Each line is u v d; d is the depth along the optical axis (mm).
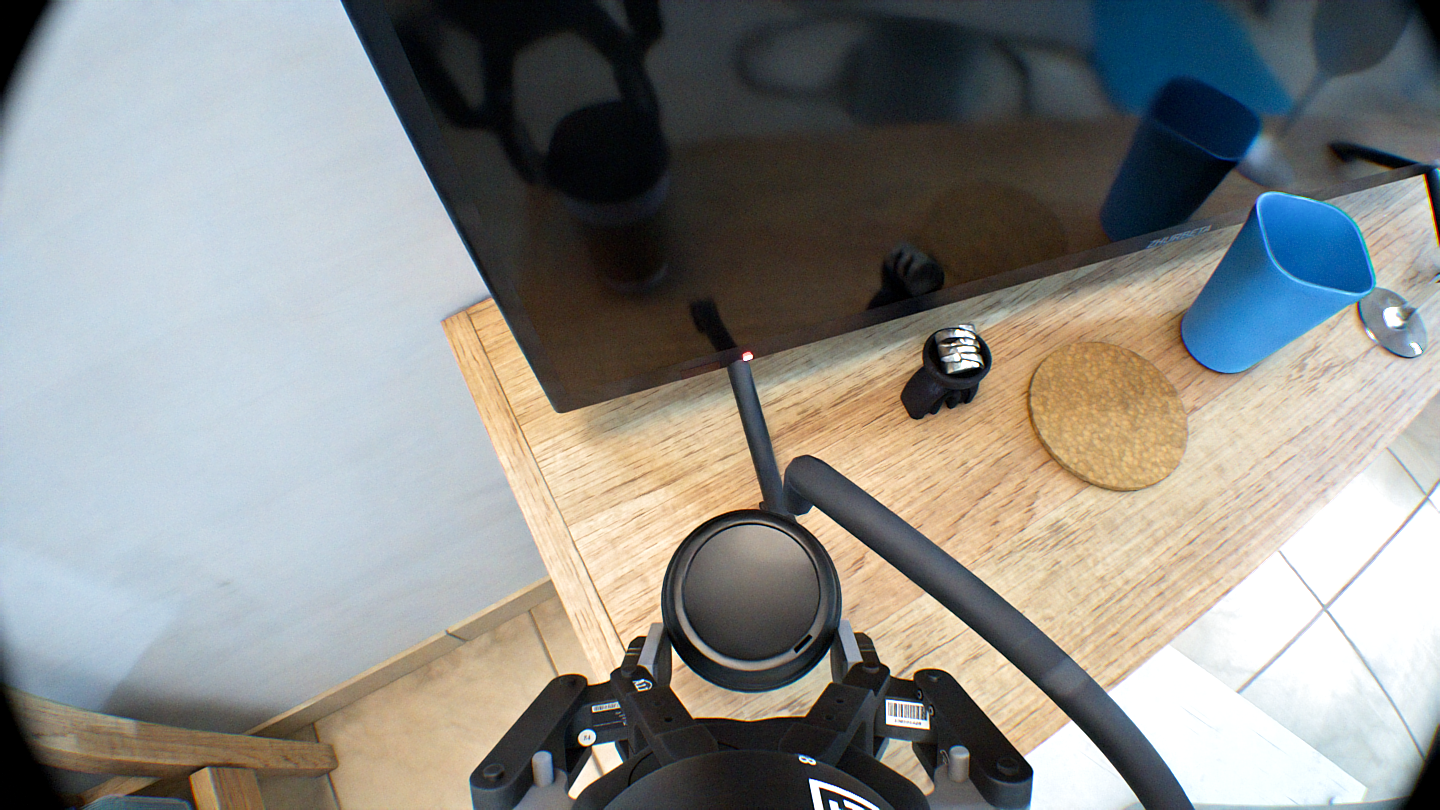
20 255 253
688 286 278
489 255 230
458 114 181
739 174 233
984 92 234
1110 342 409
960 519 359
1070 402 385
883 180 259
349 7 147
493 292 247
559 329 276
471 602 834
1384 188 475
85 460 358
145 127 250
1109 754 75
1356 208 464
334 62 276
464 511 645
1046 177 289
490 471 612
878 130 235
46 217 250
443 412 509
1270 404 387
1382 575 928
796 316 324
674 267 265
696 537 248
